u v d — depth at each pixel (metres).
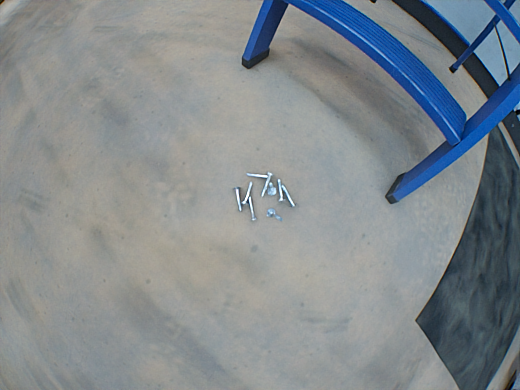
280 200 0.380
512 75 0.096
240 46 0.463
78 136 0.429
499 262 0.338
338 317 0.352
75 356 0.339
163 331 0.354
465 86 0.459
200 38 0.472
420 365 0.314
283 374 0.334
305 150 0.410
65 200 0.402
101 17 0.520
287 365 0.338
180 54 0.462
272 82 0.440
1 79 0.508
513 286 0.313
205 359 0.343
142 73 0.455
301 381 0.329
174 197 0.398
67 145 0.426
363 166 0.403
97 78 0.460
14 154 0.431
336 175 0.400
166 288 0.369
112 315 0.359
